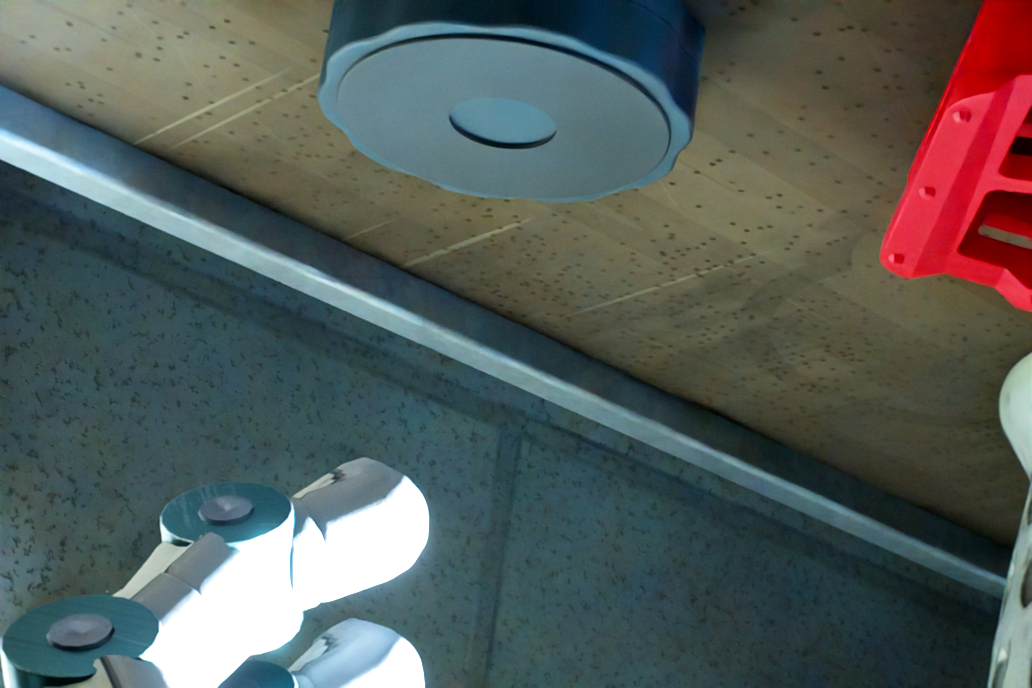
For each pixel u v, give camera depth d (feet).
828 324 1.920
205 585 0.864
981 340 1.910
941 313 1.874
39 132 1.745
